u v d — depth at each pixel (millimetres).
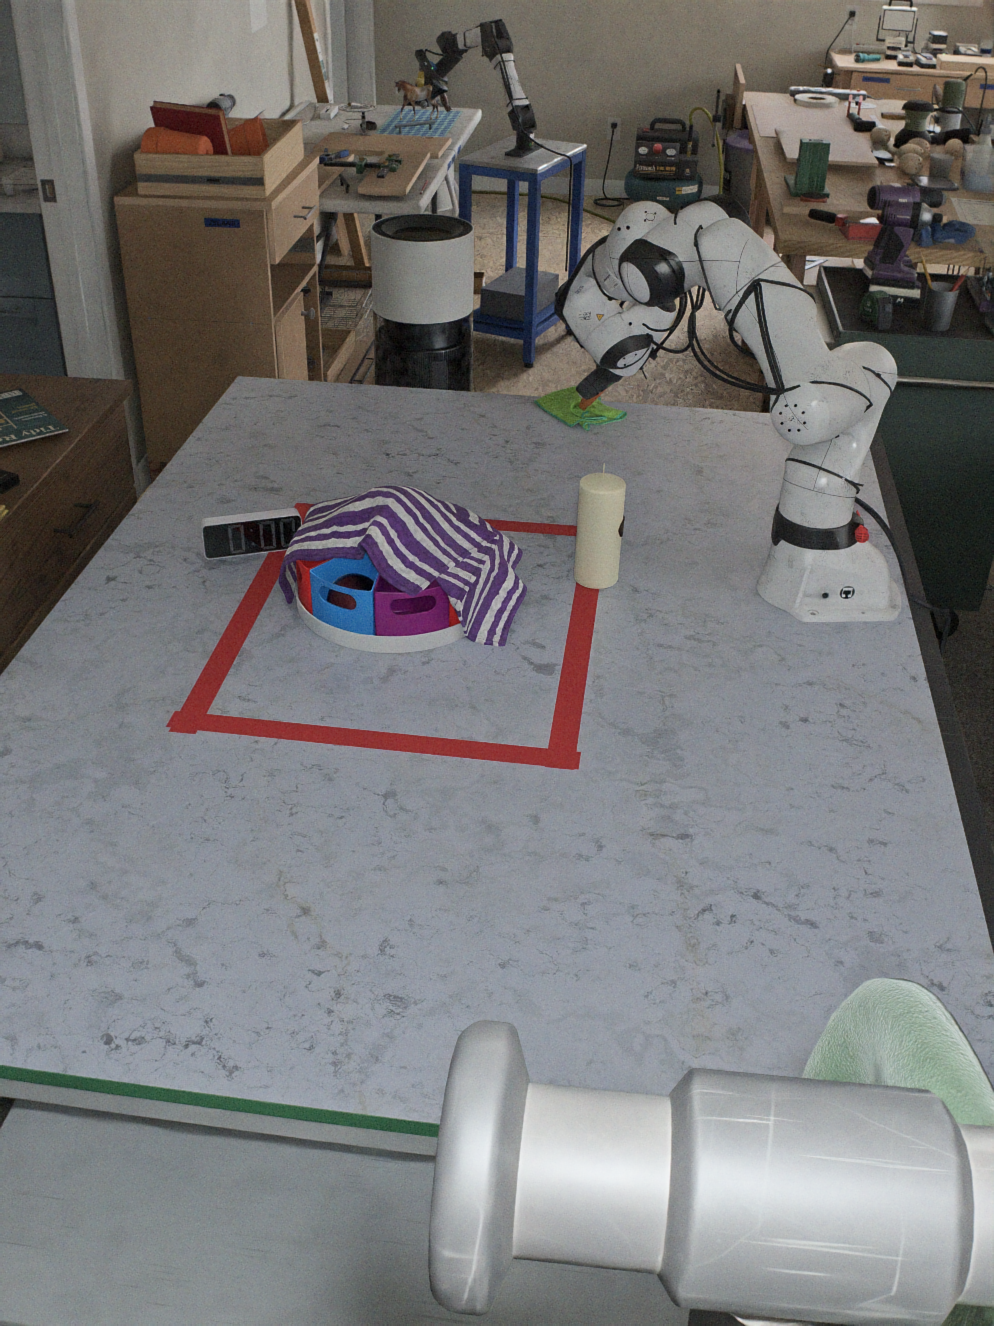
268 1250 1679
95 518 2502
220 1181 1763
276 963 1393
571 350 5057
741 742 1734
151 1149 1802
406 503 1898
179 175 3499
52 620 1950
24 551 2208
